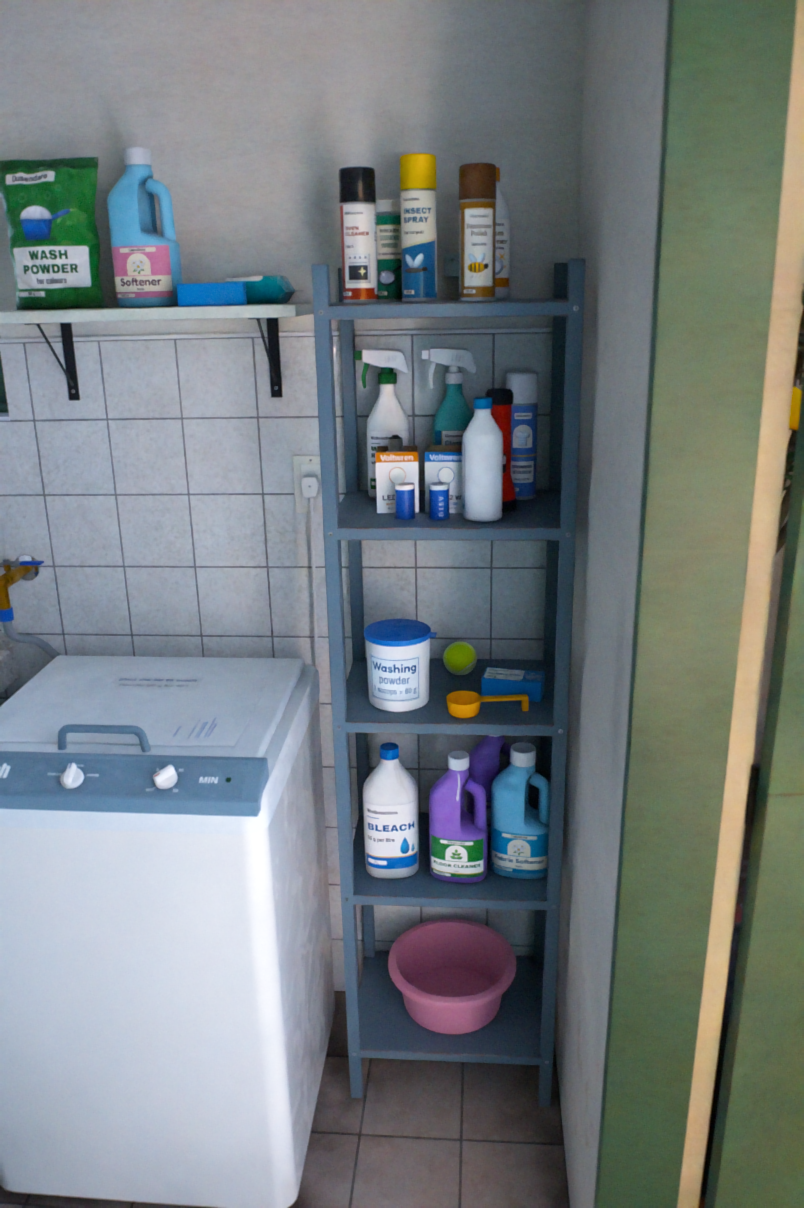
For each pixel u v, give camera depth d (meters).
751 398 0.959
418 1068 2.003
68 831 1.423
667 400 0.966
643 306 1.013
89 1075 1.576
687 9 0.854
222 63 1.631
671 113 0.883
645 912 1.161
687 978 1.187
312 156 1.668
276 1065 1.547
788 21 0.850
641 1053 1.230
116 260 1.628
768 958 1.157
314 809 1.835
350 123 1.646
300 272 1.732
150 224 1.656
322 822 1.931
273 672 1.787
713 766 1.092
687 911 1.156
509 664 1.893
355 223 1.476
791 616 1.015
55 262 1.640
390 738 2.009
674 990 1.194
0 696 2.053
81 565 1.941
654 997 1.200
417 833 1.809
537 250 1.688
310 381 1.786
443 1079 1.973
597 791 1.378
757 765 1.110
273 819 1.464
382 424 1.699
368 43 1.603
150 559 1.924
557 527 1.522
